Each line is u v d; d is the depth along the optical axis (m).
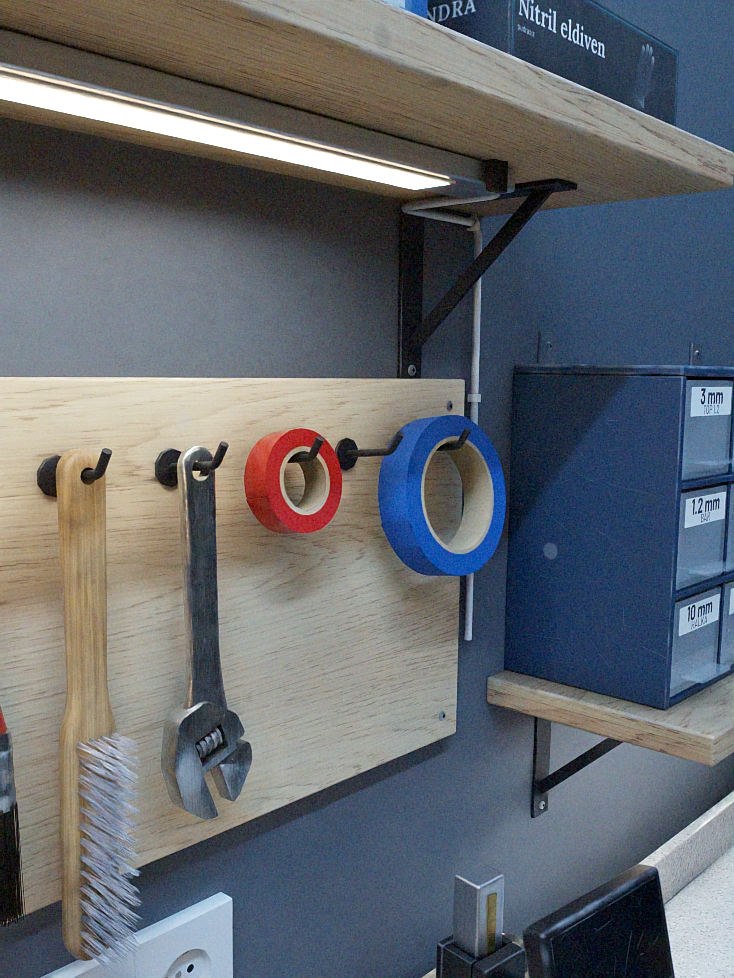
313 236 0.633
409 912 0.778
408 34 0.389
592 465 0.769
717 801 1.239
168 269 0.553
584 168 0.575
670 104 0.633
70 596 0.476
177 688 0.566
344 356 0.665
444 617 0.749
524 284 0.814
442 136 0.502
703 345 1.081
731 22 1.061
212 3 0.322
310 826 0.683
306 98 0.434
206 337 0.578
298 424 0.617
